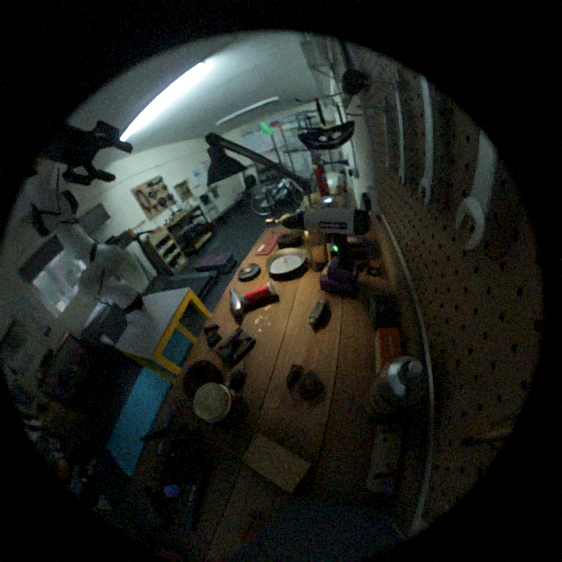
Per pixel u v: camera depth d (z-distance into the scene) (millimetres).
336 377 334
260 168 4941
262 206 3458
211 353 478
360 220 304
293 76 1328
